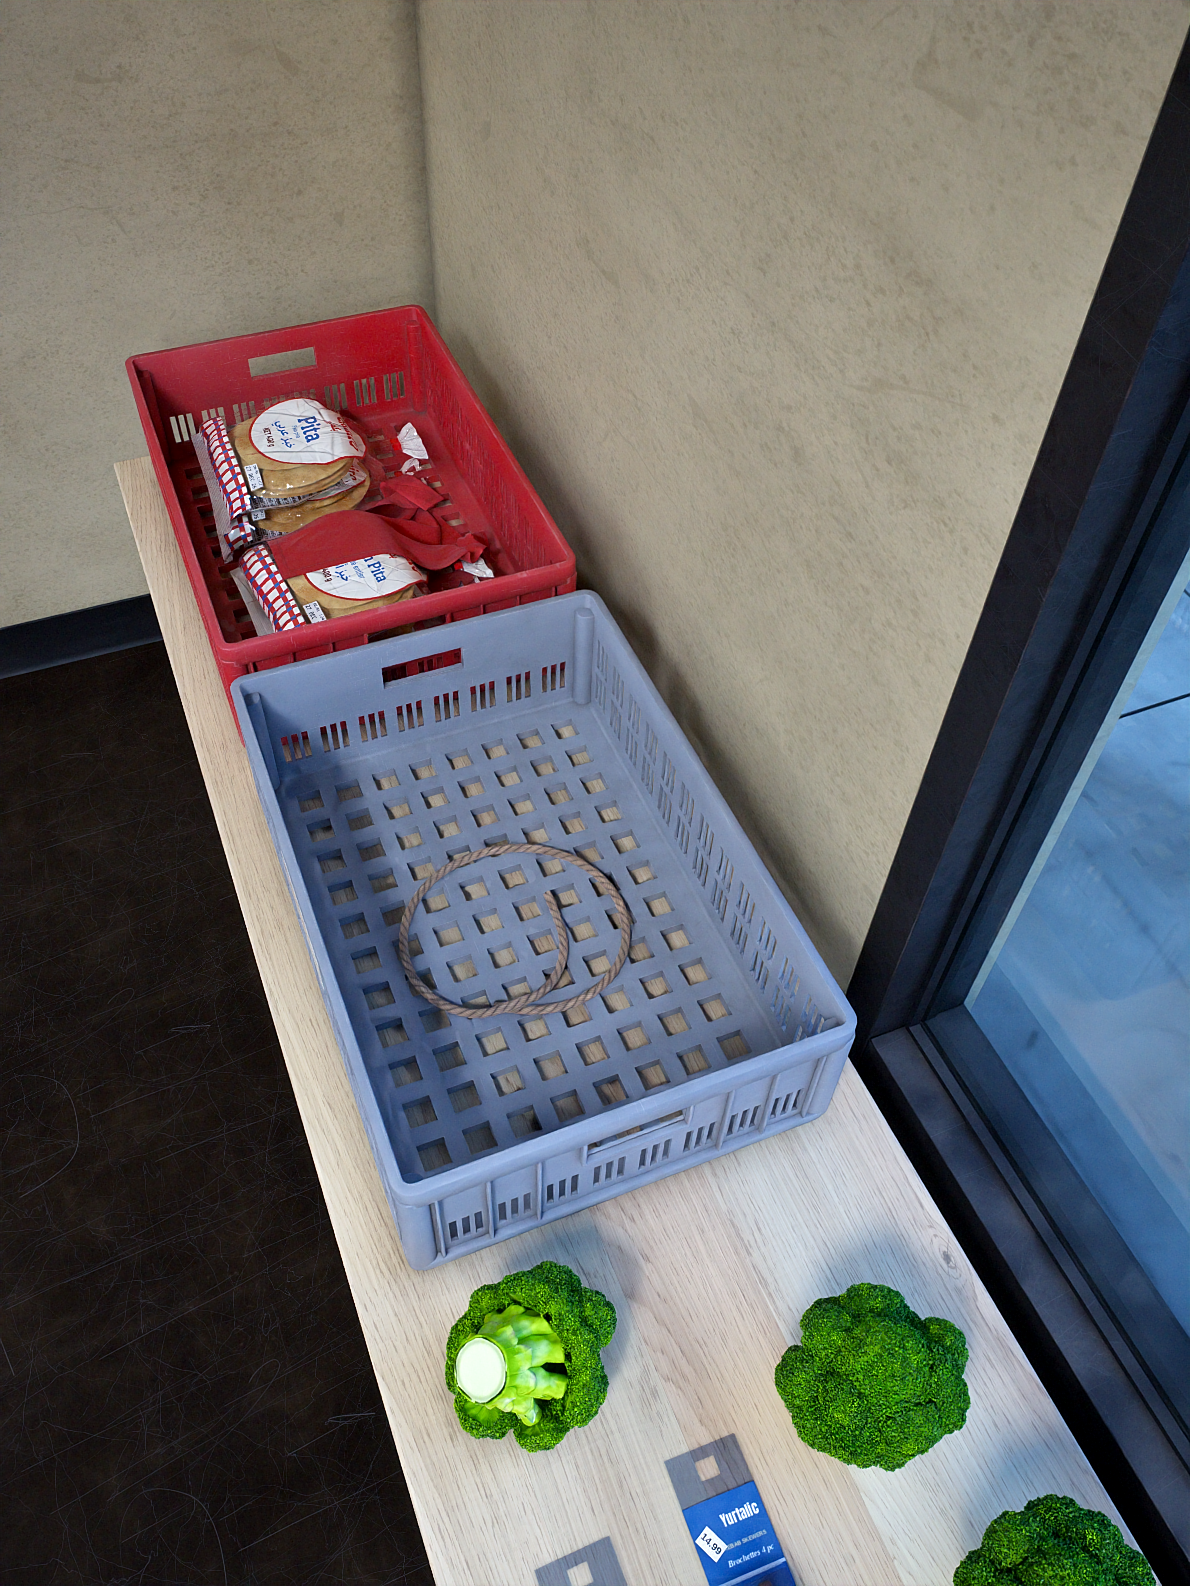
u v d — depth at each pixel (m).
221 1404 1.525
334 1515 1.454
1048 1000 1.913
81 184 1.750
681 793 1.292
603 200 1.337
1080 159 0.712
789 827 1.336
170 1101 1.771
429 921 1.301
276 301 1.977
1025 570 0.857
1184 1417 1.070
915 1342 0.936
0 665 2.264
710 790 1.215
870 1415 0.924
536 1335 0.960
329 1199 1.126
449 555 1.567
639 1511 0.977
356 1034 1.217
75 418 1.990
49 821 2.075
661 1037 1.223
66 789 2.119
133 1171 1.705
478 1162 0.974
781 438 1.121
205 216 1.844
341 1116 1.176
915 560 0.977
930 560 0.958
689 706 1.510
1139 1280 1.149
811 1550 0.963
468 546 1.586
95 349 1.923
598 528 1.636
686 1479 0.992
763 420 1.143
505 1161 0.975
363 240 1.959
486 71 1.557
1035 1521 0.886
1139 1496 1.052
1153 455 0.778
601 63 1.250
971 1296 1.087
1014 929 1.993
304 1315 1.593
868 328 0.950
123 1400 1.525
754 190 1.048
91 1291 1.605
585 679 1.463
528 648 1.414
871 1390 0.921
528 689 1.530
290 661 1.371
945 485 0.915
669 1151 1.111
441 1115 1.166
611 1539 0.965
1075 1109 1.801
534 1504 0.978
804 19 0.918
